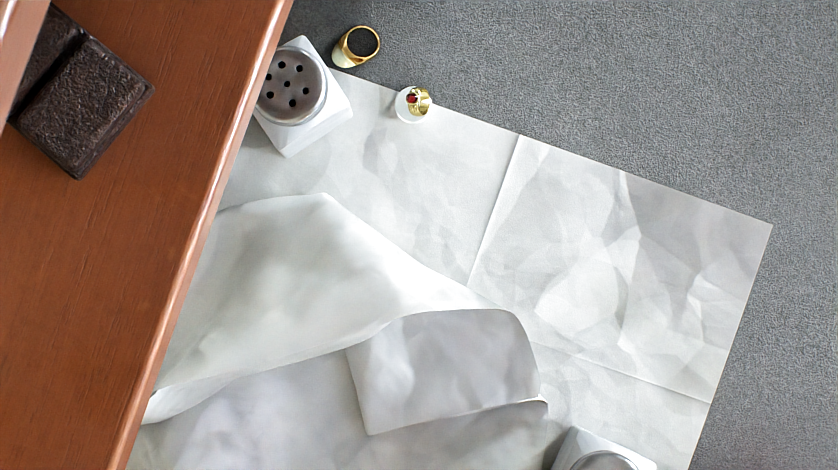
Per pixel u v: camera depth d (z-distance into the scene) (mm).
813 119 1082
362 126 1081
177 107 580
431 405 1057
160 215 578
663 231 1078
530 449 1060
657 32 1084
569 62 1083
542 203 1079
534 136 1081
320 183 1079
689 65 1083
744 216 1079
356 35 1084
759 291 1077
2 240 578
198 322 1055
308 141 1060
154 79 580
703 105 1082
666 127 1081
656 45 1084
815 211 1079
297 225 1036
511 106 1082
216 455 1042
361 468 1069
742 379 1075
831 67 1083
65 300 577
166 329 579
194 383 999
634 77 1083
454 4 1085
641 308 1076
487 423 1068
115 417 575
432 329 1055
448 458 1065
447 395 1055
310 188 1079
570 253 1078
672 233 1078
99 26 581
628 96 1082
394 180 1080
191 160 579
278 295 1017
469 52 1083
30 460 575
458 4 1085
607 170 1080
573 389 1074
